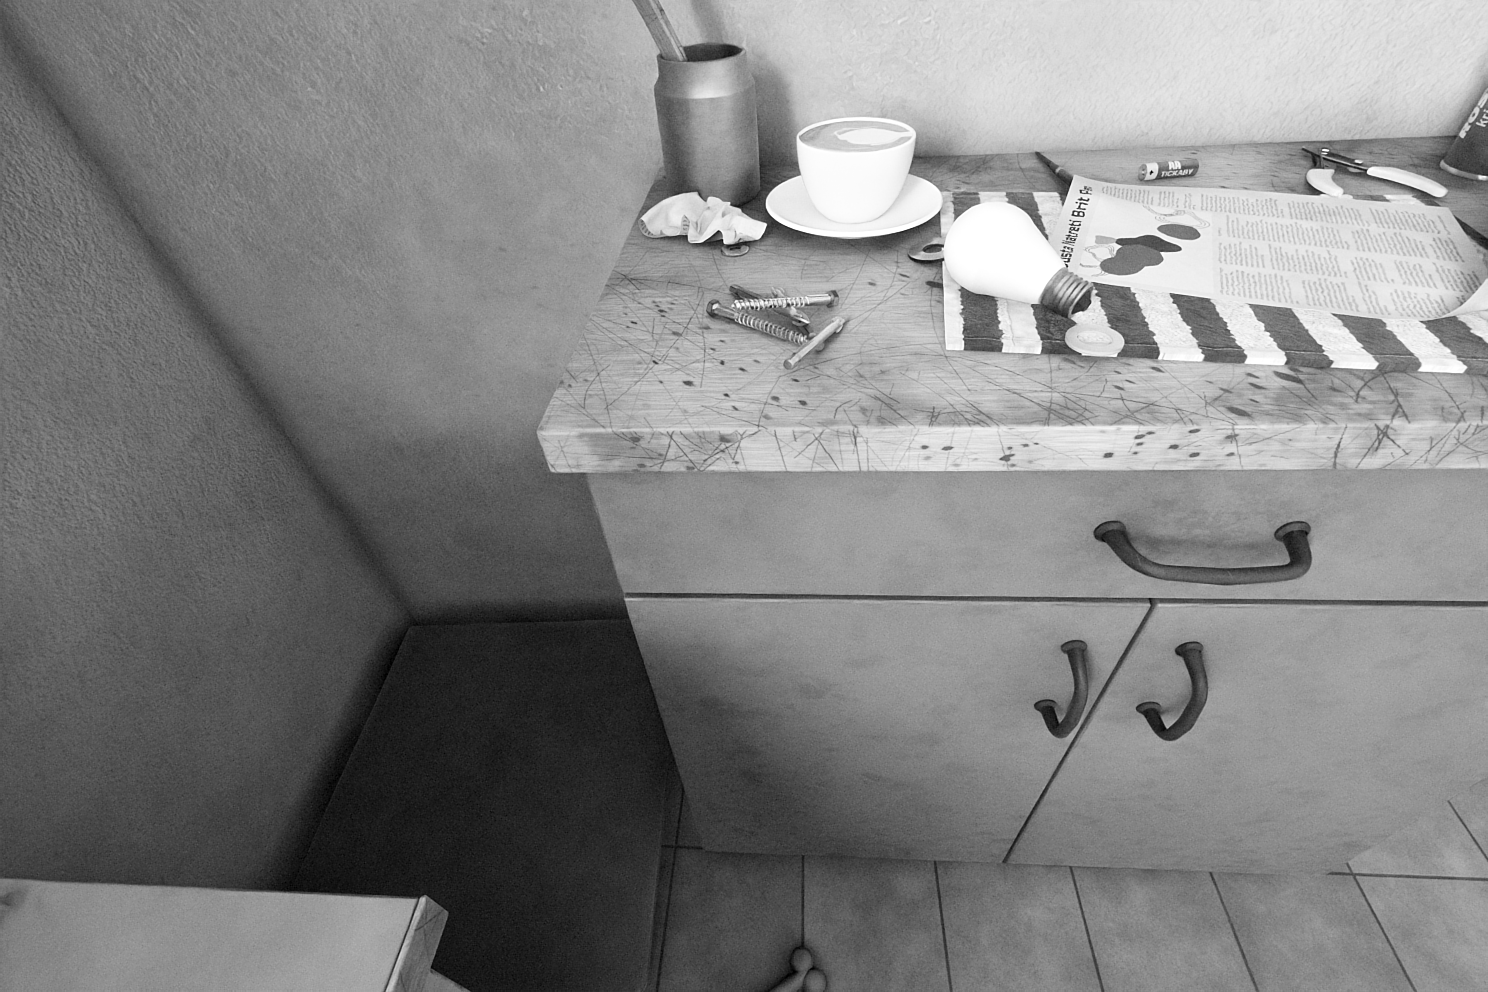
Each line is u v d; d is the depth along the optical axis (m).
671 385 0.424
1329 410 0.370
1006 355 0.427
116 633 0.784
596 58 0.667
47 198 0.713
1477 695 0.587
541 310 0.865
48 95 0.715
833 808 0.839
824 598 0.547
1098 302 0.460
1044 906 0.975
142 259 0.816
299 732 1.064
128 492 0.798
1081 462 0.390
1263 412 0.372
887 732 0.694
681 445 0.398
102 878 0.767
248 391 0.969
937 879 1.008
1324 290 0.454
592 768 1.059
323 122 0.722
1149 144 0.693
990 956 0.935
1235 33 0.624
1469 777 0.692
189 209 0.797
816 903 0.994
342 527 1.162
